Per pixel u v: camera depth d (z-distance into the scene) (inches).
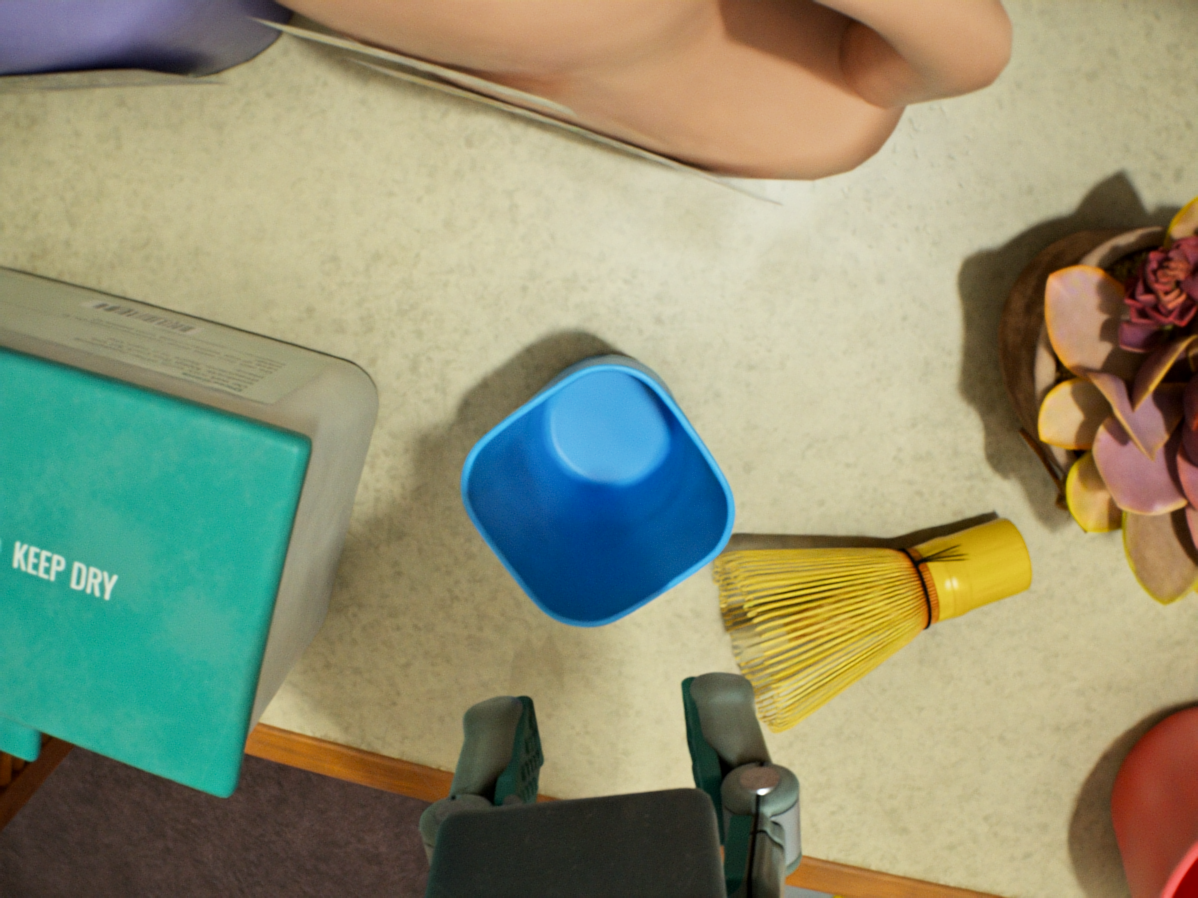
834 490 15.87
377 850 61.10
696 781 7.53
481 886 4.63
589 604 12.99
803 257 14.65
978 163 13.91
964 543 15.08
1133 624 16.30
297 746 18.04
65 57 10.62
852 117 10.23
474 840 4.92
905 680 16.92
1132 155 13.60
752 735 7.74
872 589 14.67
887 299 14.77
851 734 17.32
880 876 18.31
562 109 8.87
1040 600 16.27
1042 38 13.10
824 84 9.93
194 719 12.75
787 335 15.08
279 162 14.55
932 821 17.84
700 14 7.38
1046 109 13.50
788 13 9.43
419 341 15.45
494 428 11.88
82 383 11.30
